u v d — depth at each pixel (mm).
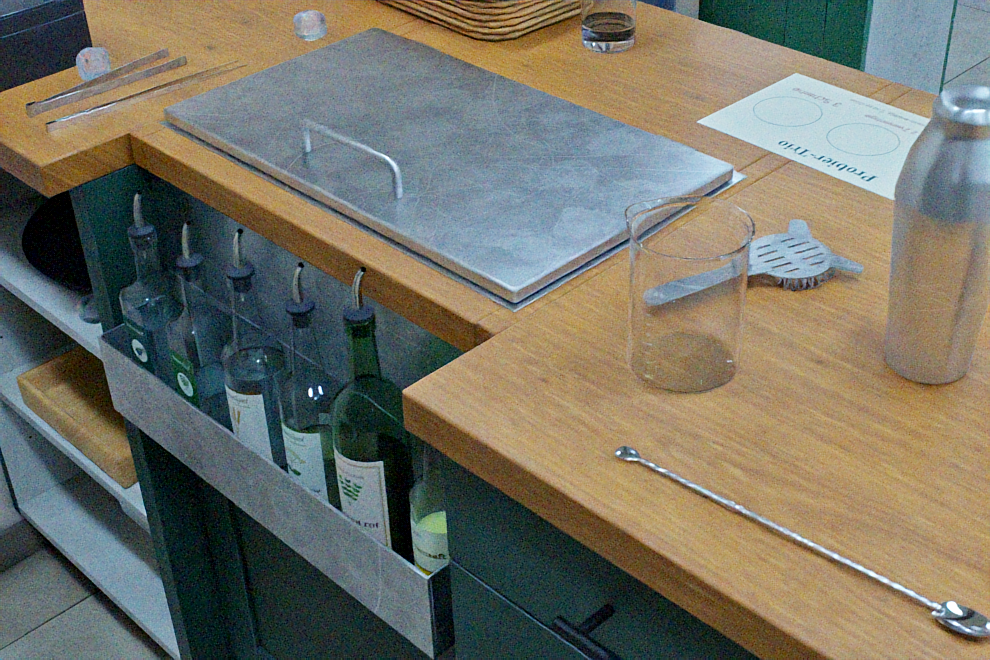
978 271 987
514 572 1105
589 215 1250
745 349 1102
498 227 1237
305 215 1306
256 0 1775
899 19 2828
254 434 1406
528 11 1619
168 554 1764
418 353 1261
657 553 917
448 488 1124
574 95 1506
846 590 880
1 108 1528
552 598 1079
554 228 1232
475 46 1627
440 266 1218
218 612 1876
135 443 1675
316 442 1329
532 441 1015
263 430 1403
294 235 1304
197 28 1703
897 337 1049
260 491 1392
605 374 1080
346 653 1652
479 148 1367
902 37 2868
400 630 1292
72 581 2211
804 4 2825
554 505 983
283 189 1350
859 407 1035
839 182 1324
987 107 936
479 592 1161
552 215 1252
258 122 1433
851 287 1171
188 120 1444
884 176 1329
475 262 1189
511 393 1064
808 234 1217
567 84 1530
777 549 913
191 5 1768
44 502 2193
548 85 1530
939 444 996
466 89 1483
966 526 925
